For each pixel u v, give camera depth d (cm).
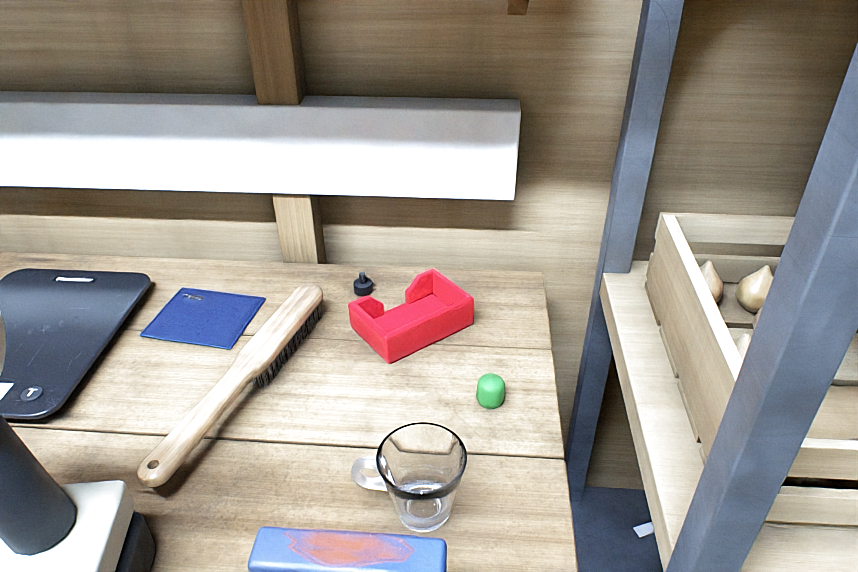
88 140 70.5
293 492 50.9
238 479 52.0
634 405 56.1
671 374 58.5
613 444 97.8
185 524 48.7
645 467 51.9
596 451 98.9
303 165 70.2
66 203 80.8
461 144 67.4
